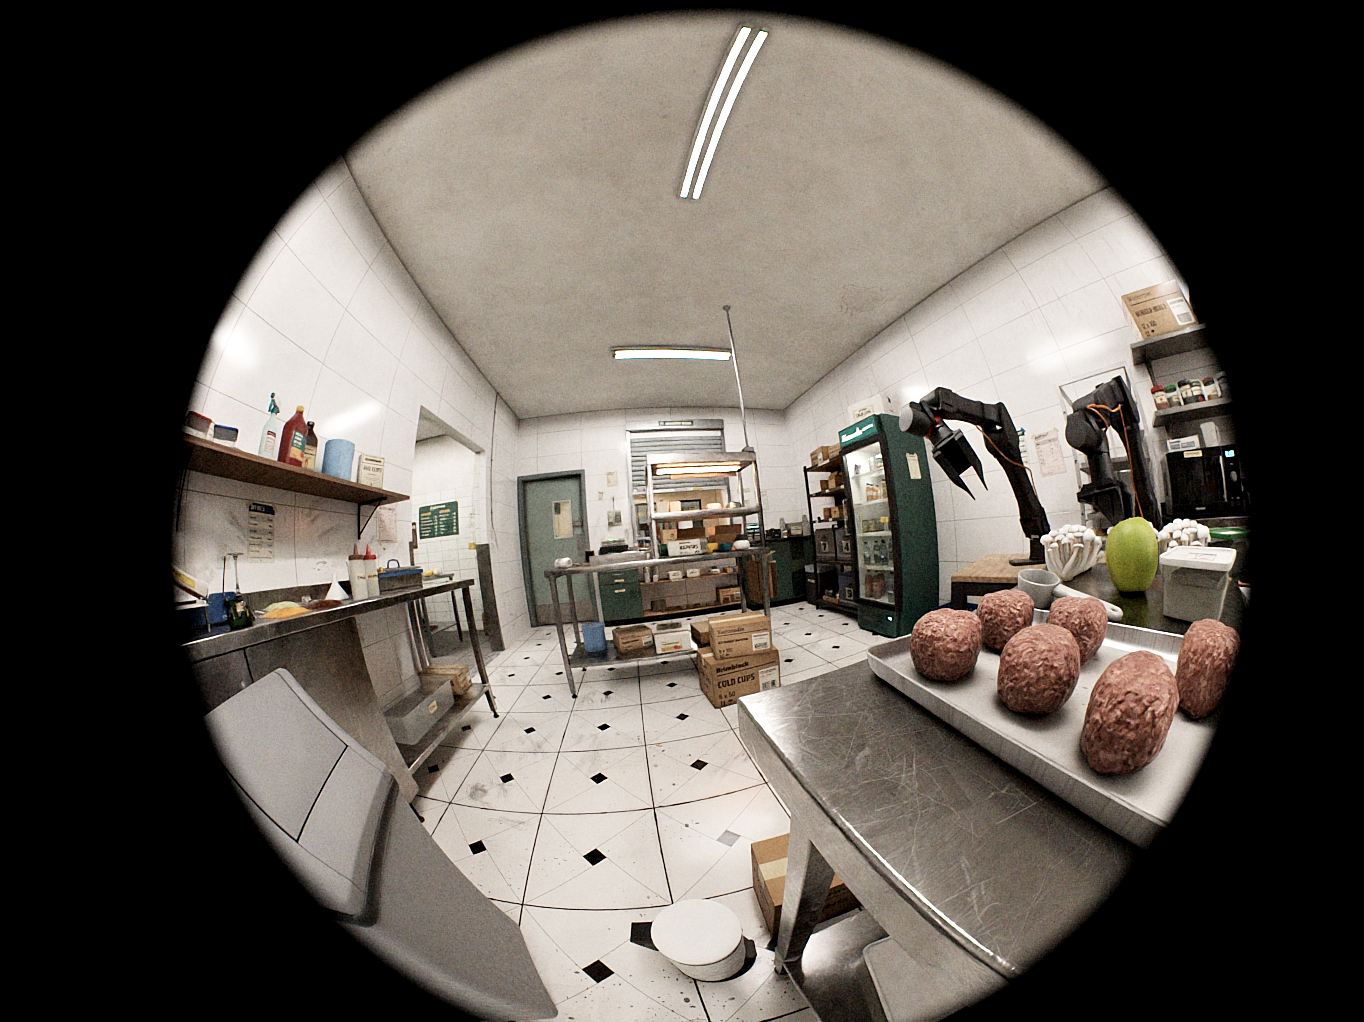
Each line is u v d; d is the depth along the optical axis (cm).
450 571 343.1
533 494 388.8
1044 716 8.2
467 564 351.2
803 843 16.3
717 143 60.9
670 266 162.9
